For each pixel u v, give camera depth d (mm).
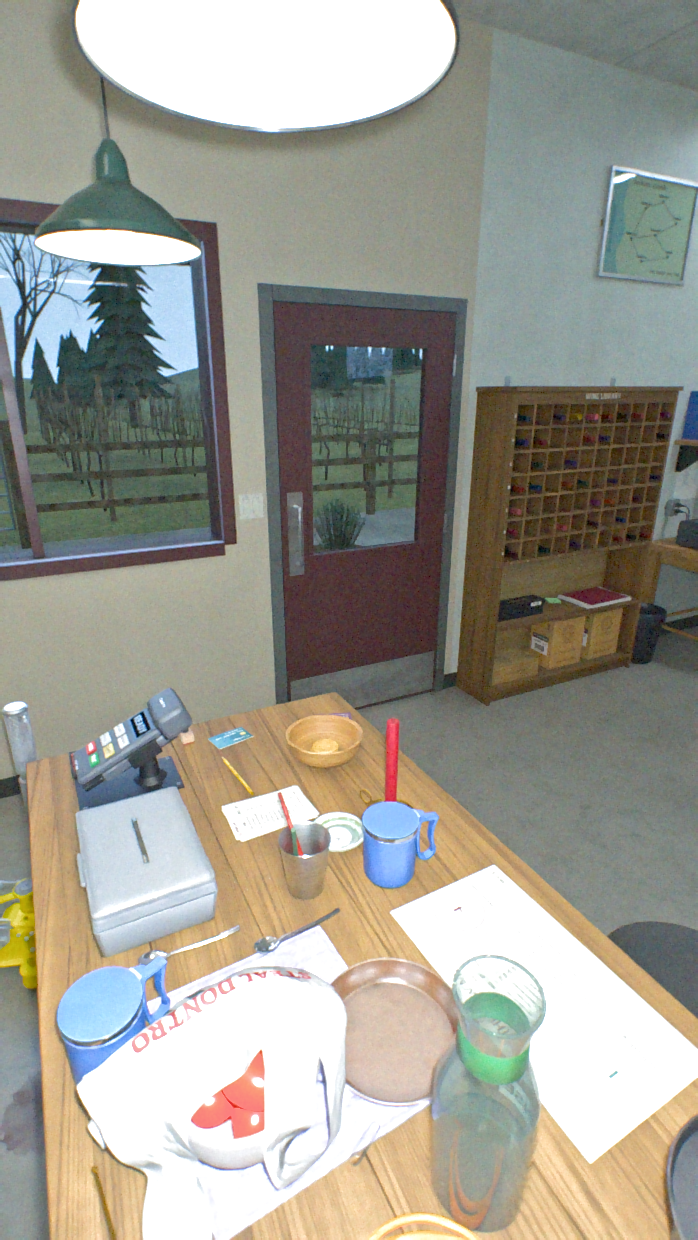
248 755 1299
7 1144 1501
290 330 2695
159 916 841
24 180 2140
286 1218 568
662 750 3145
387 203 2721
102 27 568
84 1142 627
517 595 3825
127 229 1172
